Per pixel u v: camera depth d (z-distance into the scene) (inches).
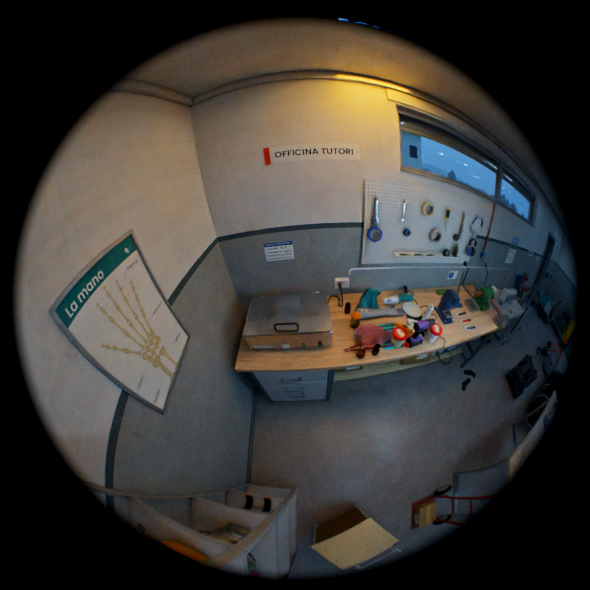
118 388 13.50
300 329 43.90
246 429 53.40
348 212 44.57
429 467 33.01
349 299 60.11
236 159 34.70
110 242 14.35
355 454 47.50
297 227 47.94
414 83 11.46
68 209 5.59
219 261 51.03
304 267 56.42
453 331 42.92
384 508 25.17
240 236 49.39
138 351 19.10
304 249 52.39
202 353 37.99
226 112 24.95
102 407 9.51
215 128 27.80
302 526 24.50
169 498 9.60
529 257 39.59
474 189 33.14
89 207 9.08
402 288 61.15
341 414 61.62
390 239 48.11
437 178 33.06
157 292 25.05
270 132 30.35
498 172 23.49
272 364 44.89
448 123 19.15
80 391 6.98
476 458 23.43
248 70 13.79
